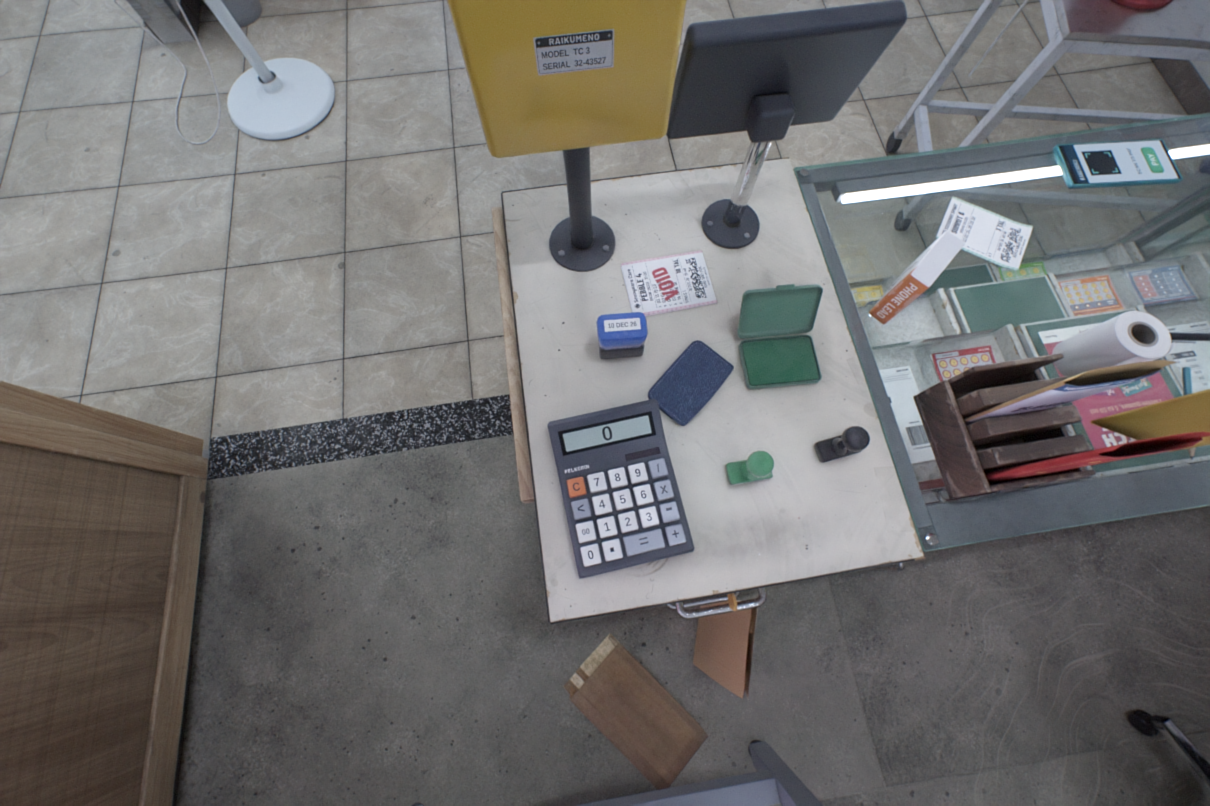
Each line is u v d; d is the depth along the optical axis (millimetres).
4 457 918
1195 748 1175
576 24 358
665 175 712
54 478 995
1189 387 608
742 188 605
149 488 1197
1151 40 1106
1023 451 506
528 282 656
